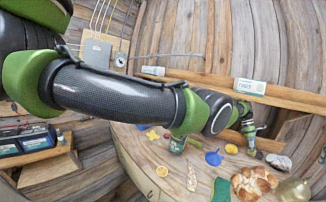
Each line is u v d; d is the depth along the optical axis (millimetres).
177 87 122
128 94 77
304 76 160
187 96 106
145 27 1032
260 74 355
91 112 57
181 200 107
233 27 433
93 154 585
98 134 804
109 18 731
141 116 80
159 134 436
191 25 627
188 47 656
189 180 175
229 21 443
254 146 211
